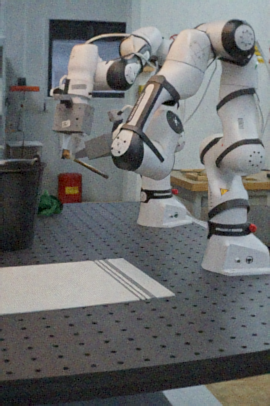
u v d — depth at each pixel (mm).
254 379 2686
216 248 1647
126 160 1419
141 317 1288
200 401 2043
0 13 6673
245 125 1569
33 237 1891
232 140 1559
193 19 4189
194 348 1125
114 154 1434
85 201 7405
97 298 1397
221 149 1594
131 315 1299
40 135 7087
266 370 1141
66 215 2400
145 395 1622
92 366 1045
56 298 1387
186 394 2096
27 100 6963
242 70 1562
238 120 1571
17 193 1759
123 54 1974
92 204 2665
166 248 1905
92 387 1018
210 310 1339
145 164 1446
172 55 1482
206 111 4346
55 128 1766
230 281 1563
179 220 2293
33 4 6770
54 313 1296
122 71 1757
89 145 1631
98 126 7284
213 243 1656
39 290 1441
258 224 4651
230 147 1556
